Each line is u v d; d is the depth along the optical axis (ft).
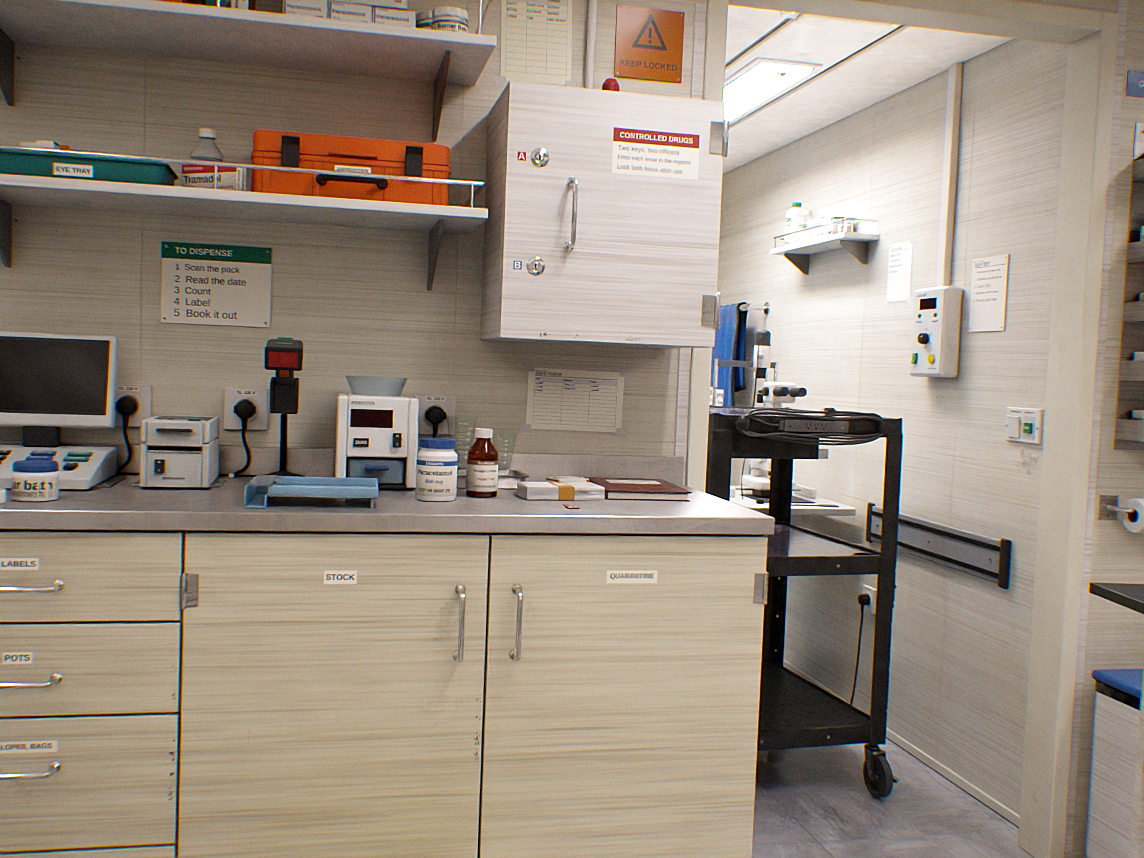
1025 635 9.513
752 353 15.845
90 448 6.703
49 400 6.648
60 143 6.908
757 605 6.273
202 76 7.064
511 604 5.964
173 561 5.573
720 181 6.908
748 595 6.257
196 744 5.651
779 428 9.547
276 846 5.769
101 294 7.011
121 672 5.551
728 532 6.170
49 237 6.926
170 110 7.035
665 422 7.870
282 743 5.744
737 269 16.528
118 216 7.006
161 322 7.087
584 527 5.989
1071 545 8.603
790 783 10.312
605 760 6.132
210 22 6.241
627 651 6.122
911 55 10.535
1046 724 8.799
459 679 5.926
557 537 5.997
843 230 12.486
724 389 15.894
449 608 5.892
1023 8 8.242
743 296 16.256
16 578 5.419
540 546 5.979
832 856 8.776
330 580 5.746
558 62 7.543
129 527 5.484
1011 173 9.900
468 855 5.995
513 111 6.603
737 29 9.956
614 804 6.158
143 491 6.246
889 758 11.103
